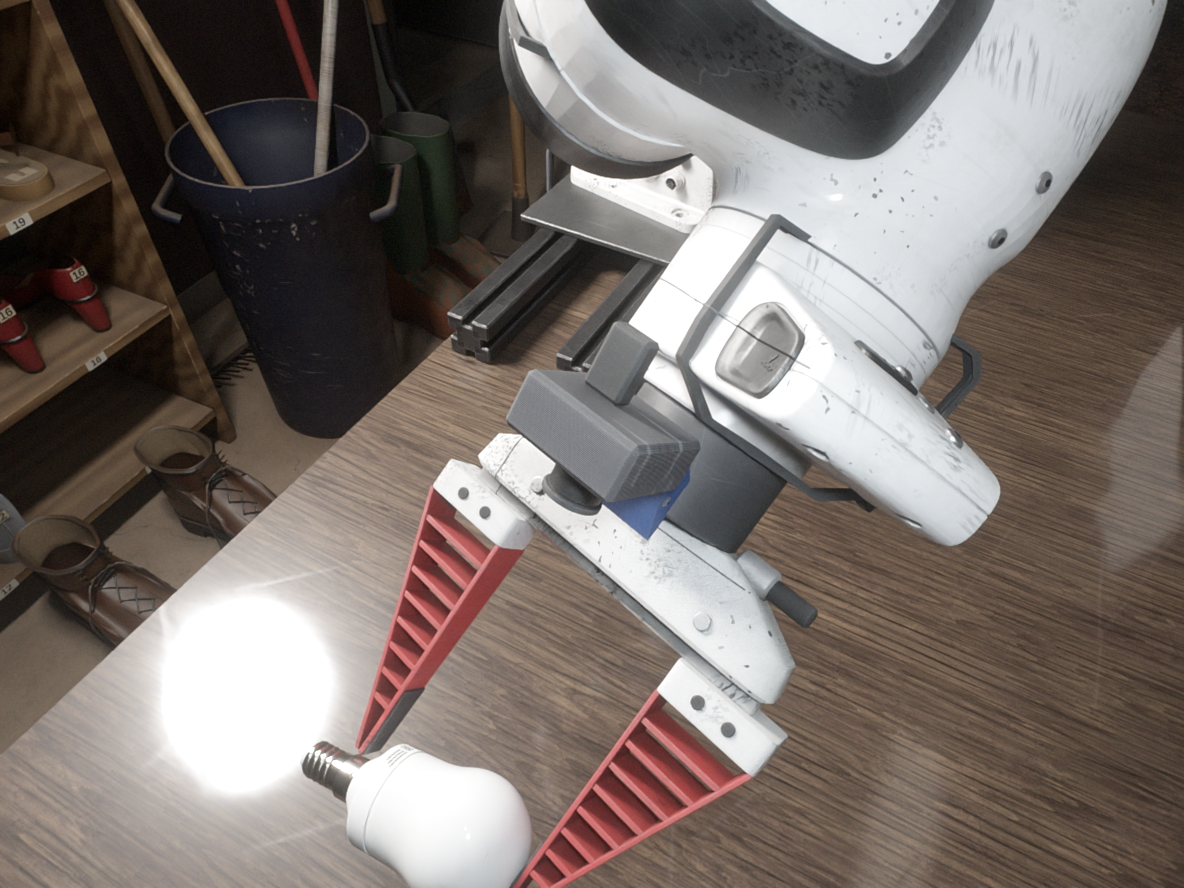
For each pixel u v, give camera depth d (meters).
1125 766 0.455
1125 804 0.440
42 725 0.448
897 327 0.218
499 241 2.080
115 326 1.279
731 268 0.215
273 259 1.256
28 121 1.152
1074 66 0.210
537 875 0.254
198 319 1.831
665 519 0.250
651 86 0.204
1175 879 0.415
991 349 0.713
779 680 0.233
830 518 0.572
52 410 1.478
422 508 0.565
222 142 1.363
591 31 0.200
